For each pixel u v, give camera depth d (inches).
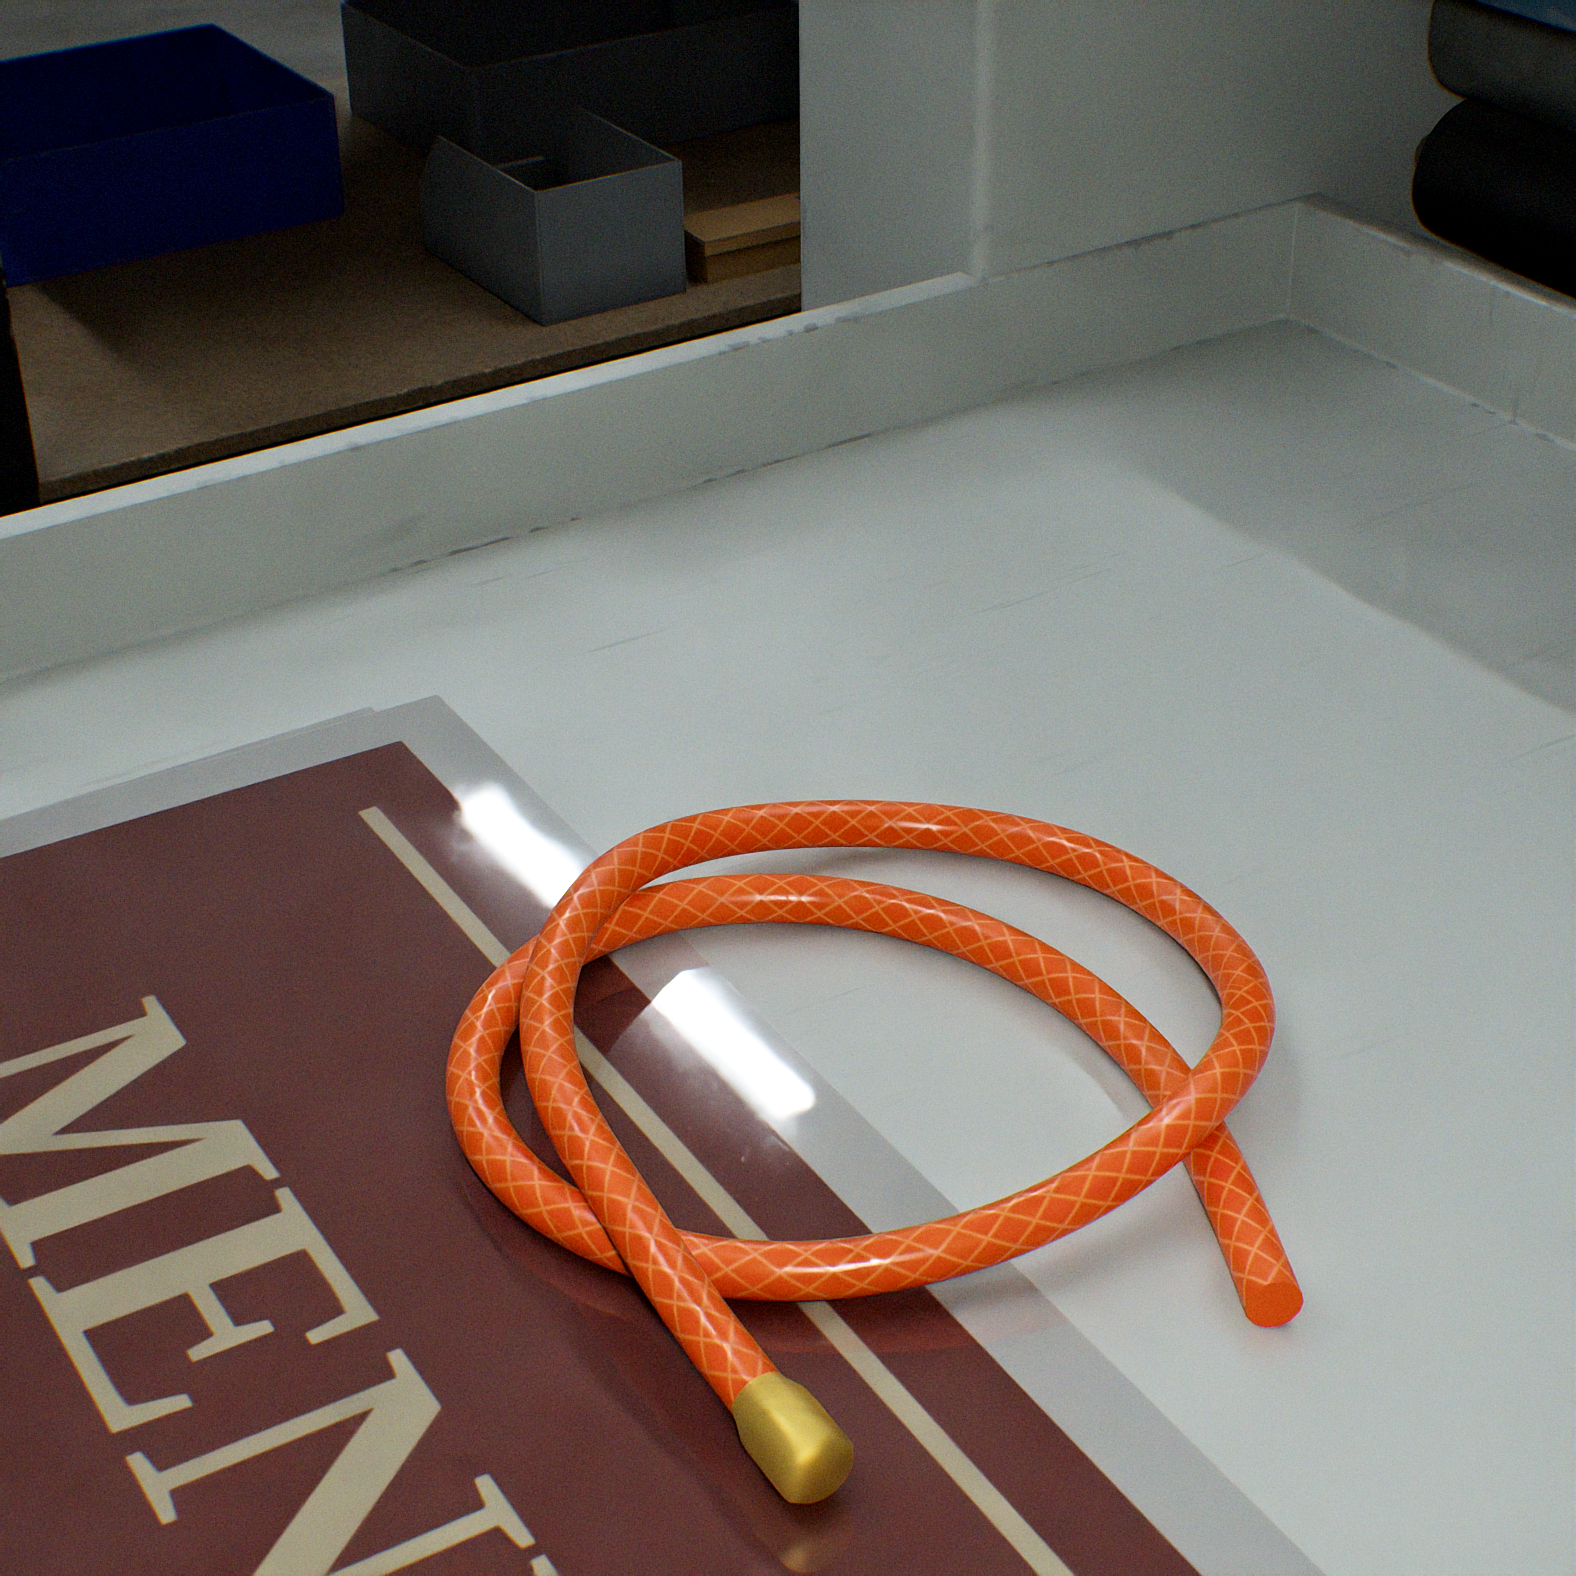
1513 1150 23.44
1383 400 36.70
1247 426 36.04
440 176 101.16
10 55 155.24
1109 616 31.64
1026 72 34.87
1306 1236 22.54
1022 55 34.71
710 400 34.32
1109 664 30.68
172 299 100.39
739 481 34.79
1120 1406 20.81
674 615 31.77
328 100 104.99
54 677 30.69
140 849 27.54
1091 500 34.22
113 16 161.55
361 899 26.74
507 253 98.33
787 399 34.98
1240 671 30.52
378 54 114.16
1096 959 25.88
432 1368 21.24
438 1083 24.26
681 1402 20.90
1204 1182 22.58
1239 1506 19.95
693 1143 23.52
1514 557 32.79
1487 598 31.91
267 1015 25.15
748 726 29.61
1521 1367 21.22
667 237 98.91
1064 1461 20.34
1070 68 35.23
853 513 33.98
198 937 26.22
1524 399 35.84
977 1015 25.15
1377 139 38.80
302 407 92.07
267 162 104.74
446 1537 19.77
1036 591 32.18
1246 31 36.58
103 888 26.95
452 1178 23.16
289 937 26.20
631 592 32.27
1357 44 37.78
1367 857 27.31
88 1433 20.69
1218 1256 22.34
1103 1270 22.21
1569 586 32.14
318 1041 24.80
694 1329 20.62
